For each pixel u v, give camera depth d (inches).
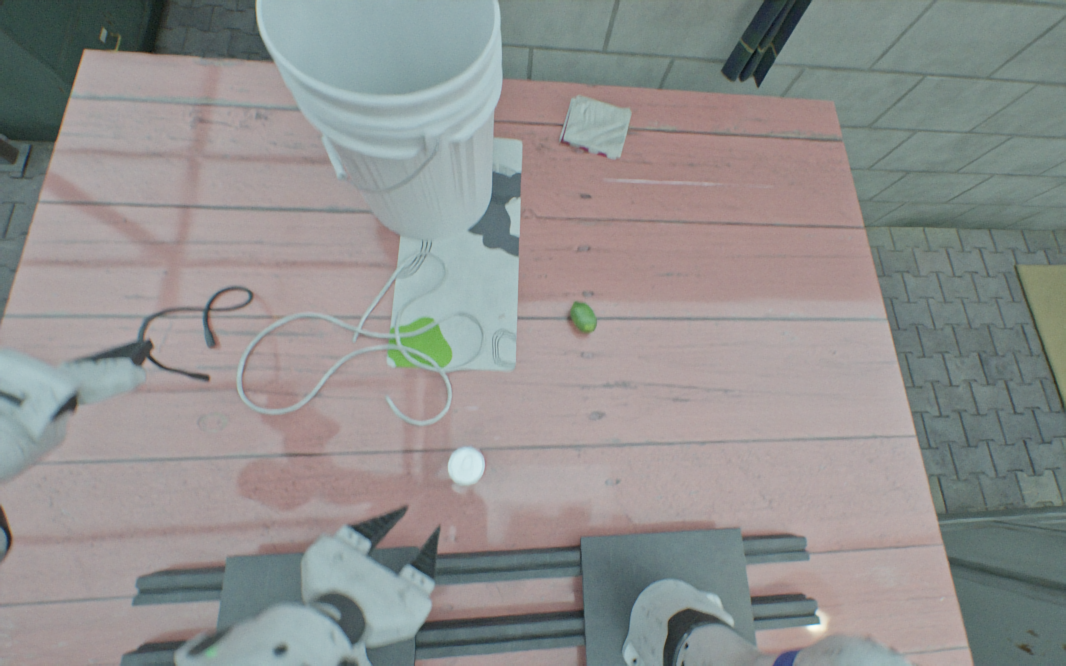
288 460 27.45
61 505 25.45
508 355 30.71
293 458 27.51
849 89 48.05
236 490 26.69
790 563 29.30
